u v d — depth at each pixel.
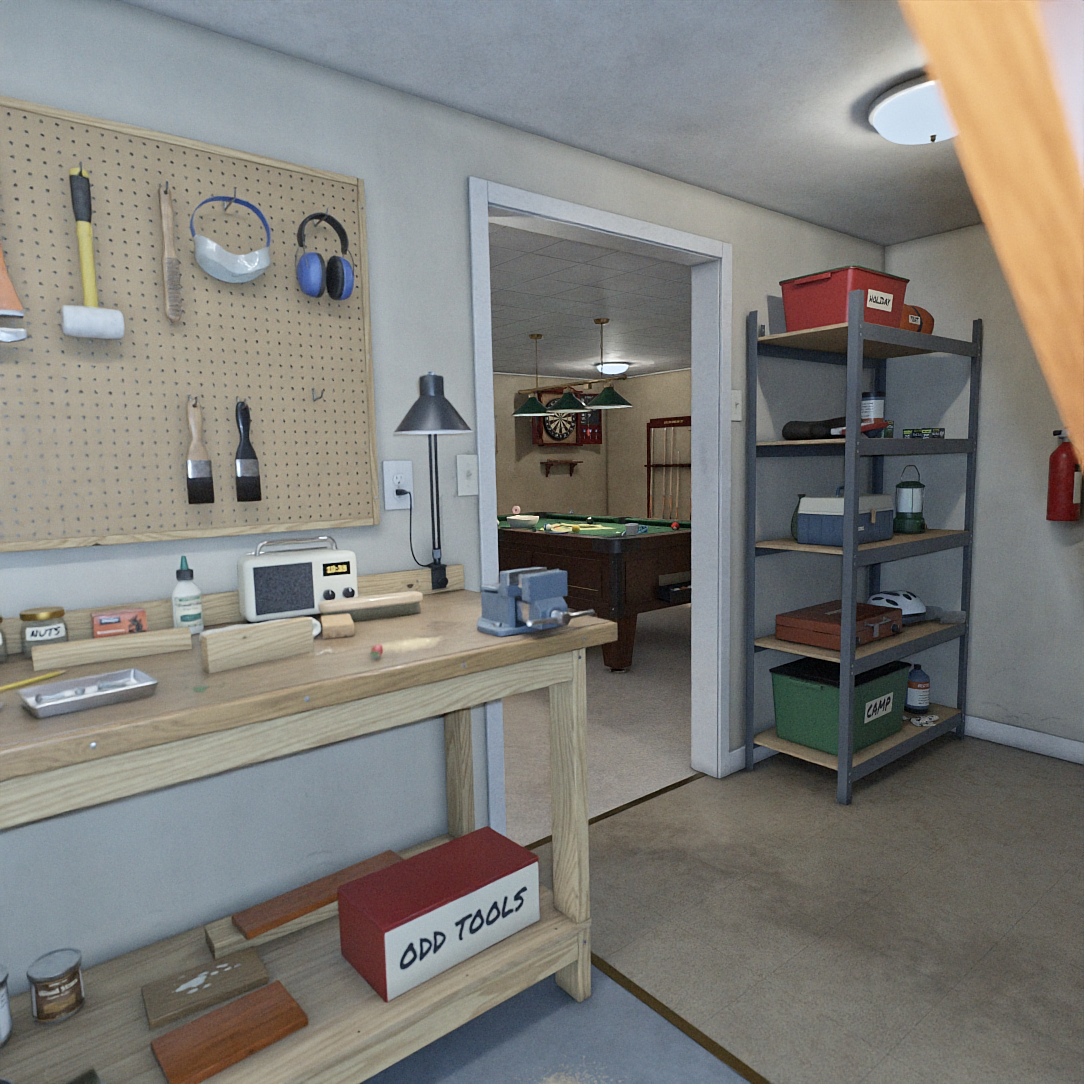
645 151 2.323
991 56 0.273
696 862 2.343
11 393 1.439
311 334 1.792
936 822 2.563
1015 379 3.083
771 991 1.770
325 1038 1.393
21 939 1.539
